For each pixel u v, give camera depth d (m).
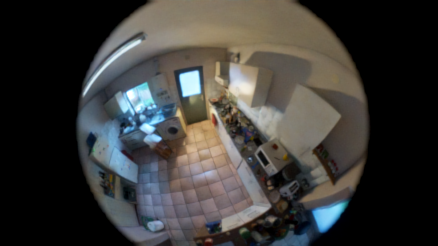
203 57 1.730
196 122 3.194
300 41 0.259
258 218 0.593
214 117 2.336
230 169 1.988
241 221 0.693
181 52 1.408
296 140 0.632
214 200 1.419
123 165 0.994
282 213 0.559
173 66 1.584
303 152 0.535
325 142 0.456
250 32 0.496
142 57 0.713
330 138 0.390
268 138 1.441
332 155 0.347
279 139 1.187
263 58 0.952
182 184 1.619
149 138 1.660
